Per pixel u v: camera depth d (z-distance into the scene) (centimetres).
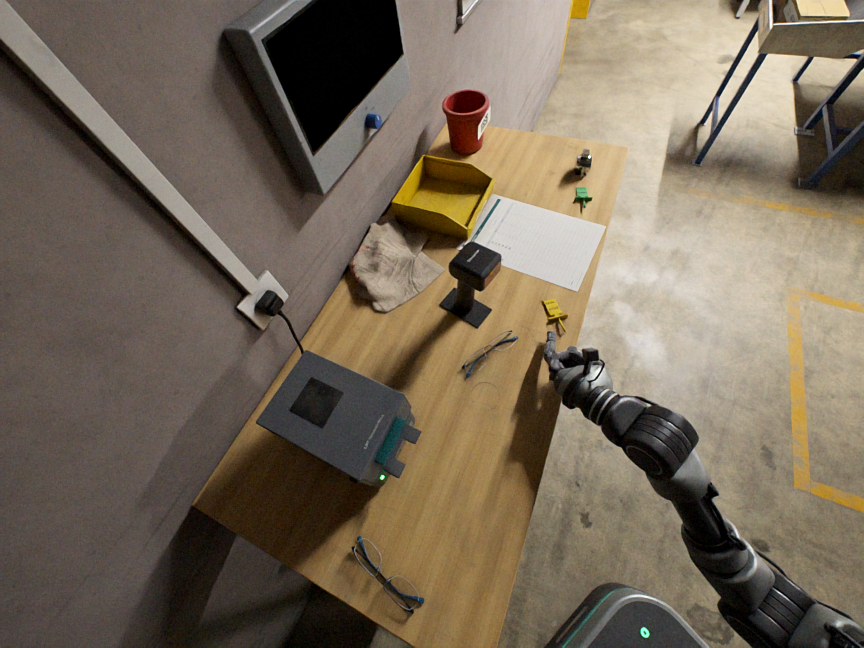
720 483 133.7
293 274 70.6
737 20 302.3
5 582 41.3
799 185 202.0
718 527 51.4
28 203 33.9
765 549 122.4
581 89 275.1
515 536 55.7
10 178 32.3
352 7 57.8
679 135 235.8
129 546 55.0
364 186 84.1
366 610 53.0
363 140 71.1
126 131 39.1
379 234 88.3
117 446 48.6
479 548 55.4
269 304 62.6
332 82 58.7
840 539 121.6
